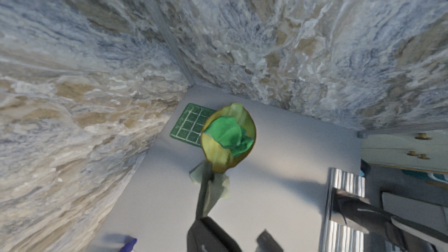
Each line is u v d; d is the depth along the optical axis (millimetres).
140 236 321
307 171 378
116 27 184
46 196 187
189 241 123
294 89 317
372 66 196
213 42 255
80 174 222
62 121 169
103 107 212
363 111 312
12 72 120
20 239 178
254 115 442
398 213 867
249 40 223
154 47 260
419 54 161
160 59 289
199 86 484
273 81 314
